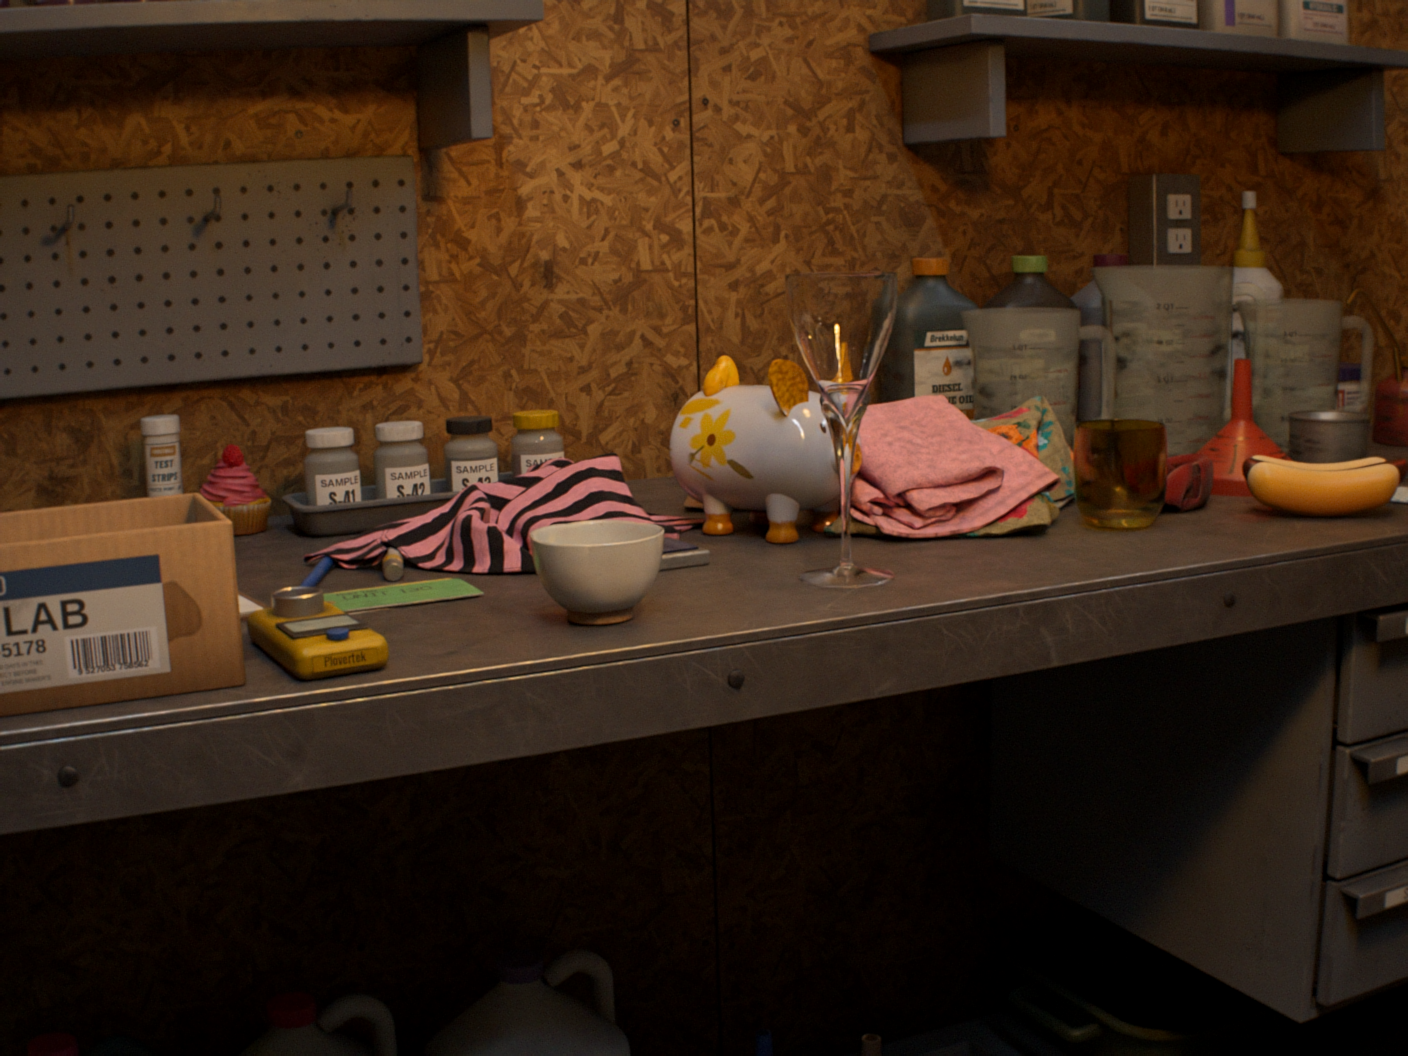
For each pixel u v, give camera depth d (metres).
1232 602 1.276
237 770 0.965
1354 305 2.174
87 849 1.568
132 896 1.595
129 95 1.479
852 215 1.824
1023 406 1.549
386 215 1.580
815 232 1.808
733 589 1.222
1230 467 1.562
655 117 1.708
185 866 1.614
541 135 1.659
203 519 1.046
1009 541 1.370
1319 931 1.476
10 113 1.434
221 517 0.985
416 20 1.385
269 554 1.405
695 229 1.748
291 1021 1.474
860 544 1.375
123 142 1.484
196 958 1.632
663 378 1.758
